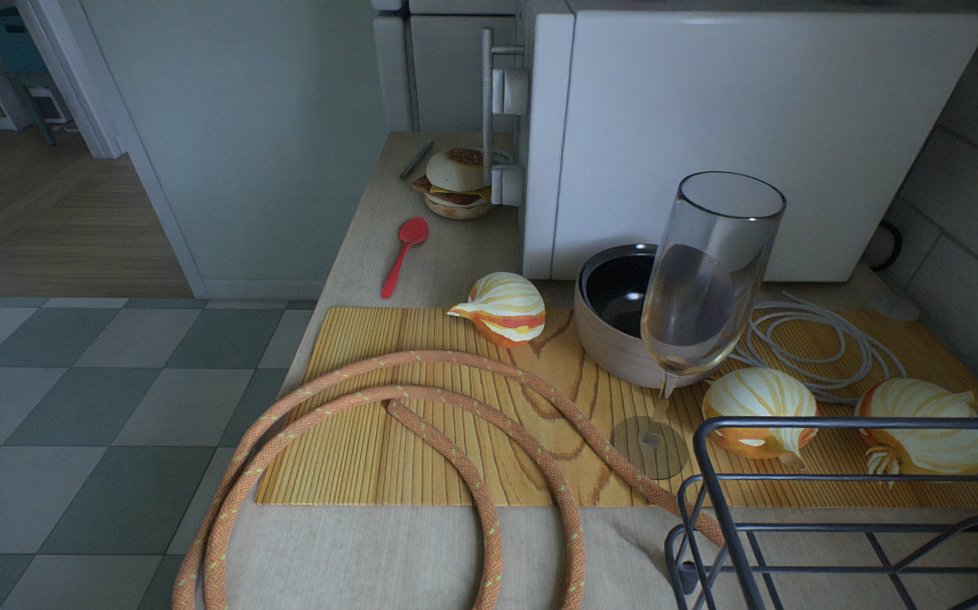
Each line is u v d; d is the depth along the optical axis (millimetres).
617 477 379
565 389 445
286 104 1524
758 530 329
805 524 330
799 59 406
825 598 319
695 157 458
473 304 453
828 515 361
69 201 2582
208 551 327
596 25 391
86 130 2854
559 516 359
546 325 509
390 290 547
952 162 498
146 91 1501
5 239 2308
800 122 438
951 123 499
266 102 1520
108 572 1206
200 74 1471
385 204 702
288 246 1842
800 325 512
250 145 1604
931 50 402
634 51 403
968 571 310
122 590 1176
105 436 1499
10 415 1555
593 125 440
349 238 635
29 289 2021
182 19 1382
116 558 1231
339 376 442
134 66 1458
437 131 969
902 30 393
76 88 2723
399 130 968
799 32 394
